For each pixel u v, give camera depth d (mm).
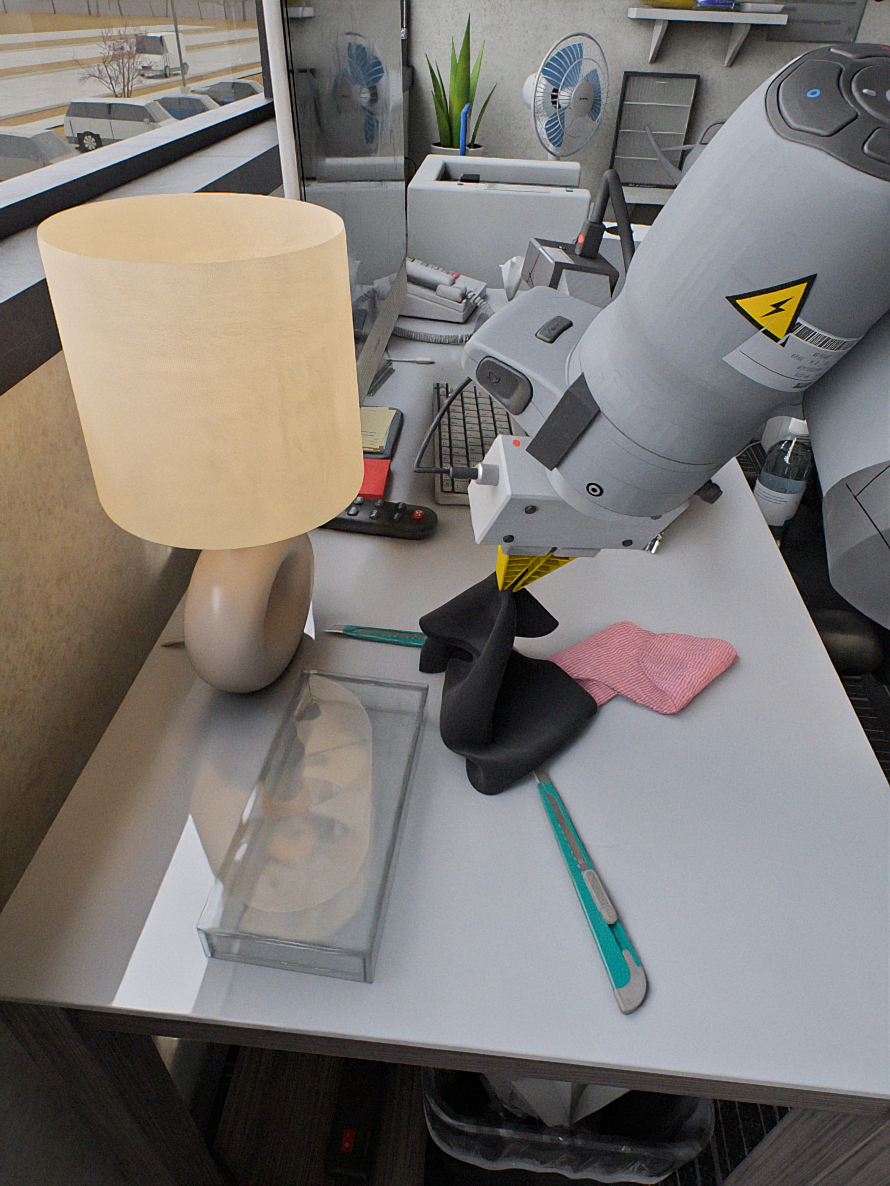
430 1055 420
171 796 497
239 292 358
